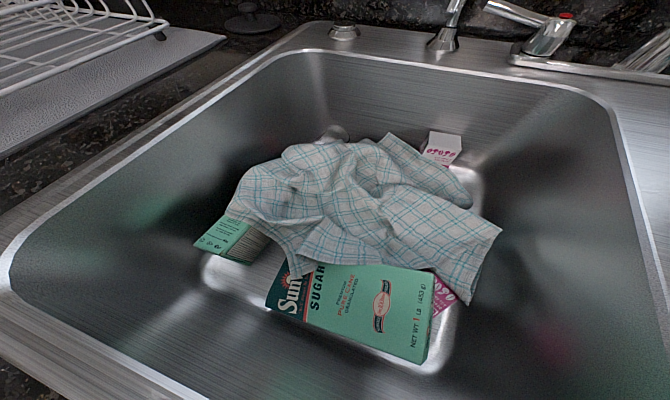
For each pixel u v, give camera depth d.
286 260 0.289
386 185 0.313
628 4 0.256
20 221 0.155
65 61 0.284
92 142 0.204
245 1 0.393
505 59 0.278
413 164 0.370
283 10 0.386
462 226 0.279
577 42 0.299
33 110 0.225
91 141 0.205
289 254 0.291
